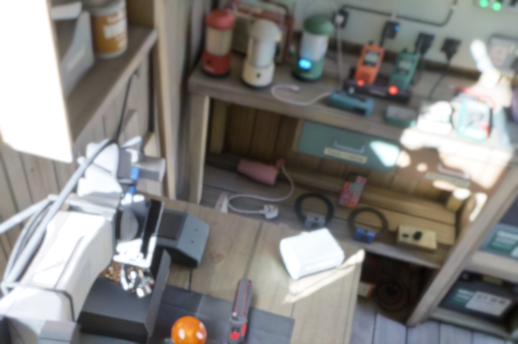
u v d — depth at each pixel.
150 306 0.909
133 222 0.729
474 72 1.689
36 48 0.582
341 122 1.528
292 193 2.047
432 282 1.957
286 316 1.026
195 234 1.079
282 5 1.523
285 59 1.636
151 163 0.734
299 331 1.009
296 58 1.569
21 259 0.455
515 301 2.057
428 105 1.525
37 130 0.675
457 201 2.019
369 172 2.095
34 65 0.600
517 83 1.680
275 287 1.066
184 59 1.569
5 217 0.825
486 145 1.486
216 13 1.453
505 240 1.809
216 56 1.521
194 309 1.017
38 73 0.607
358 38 1.644
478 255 1.837
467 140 1.493
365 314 2.202
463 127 1.479
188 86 1.570
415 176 1.603
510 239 1.800
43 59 0.591
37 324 0.437
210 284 1.058
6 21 0.567
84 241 0.530
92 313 0.897
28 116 0.661
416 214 2.033
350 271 1.107
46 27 0.559
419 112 1.539
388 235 1.955
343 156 1.615
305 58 1.546
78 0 0.764
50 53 0.583
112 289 0.912
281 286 1.069
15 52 0.594
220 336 0.986
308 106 1.528
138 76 1.043
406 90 1.564
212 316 1.011
